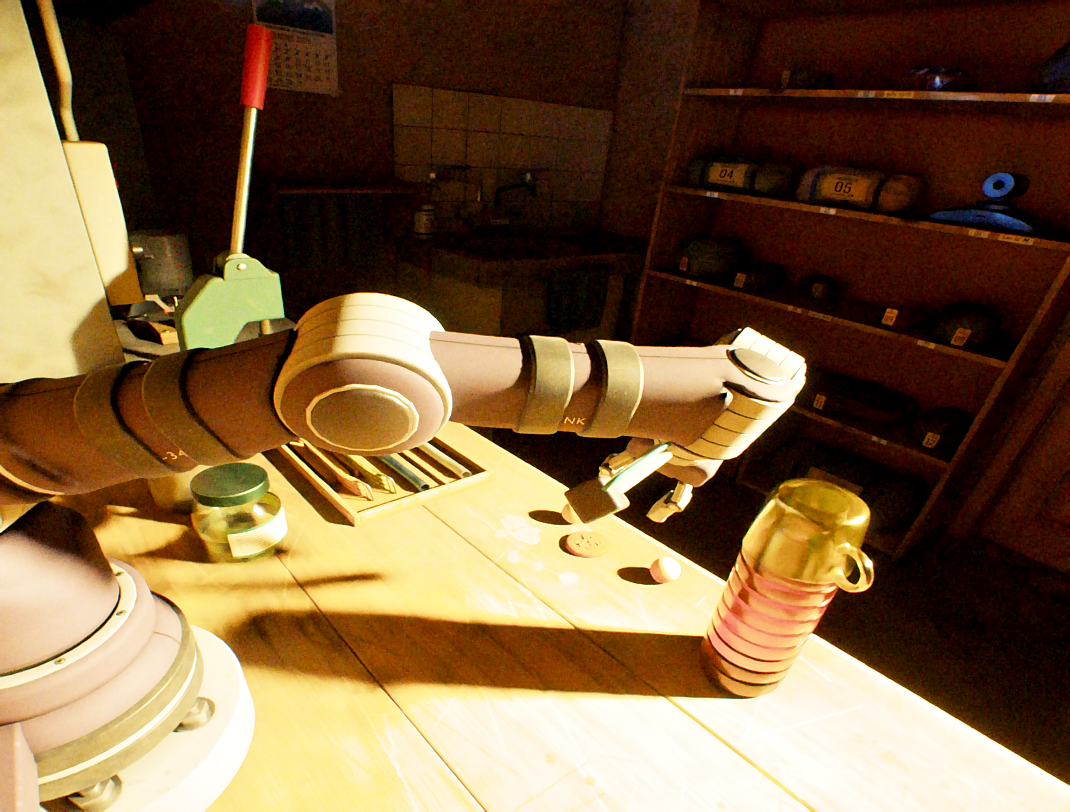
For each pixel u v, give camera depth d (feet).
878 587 5.925
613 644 1.587
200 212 5.876
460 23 6.511
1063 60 4.258
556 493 2.256
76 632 0.894
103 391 0.667
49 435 0.670
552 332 7.195
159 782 1.016
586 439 8.462
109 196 2.610
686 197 7.291
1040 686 4.854
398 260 7.506
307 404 0.647
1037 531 6.400
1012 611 5.712
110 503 1.972
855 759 1.312
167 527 1.884
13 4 2.096
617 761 1.275
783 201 5.991
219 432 0.697
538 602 1.716
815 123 6.541
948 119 5.638
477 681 1.445
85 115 4.917
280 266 6.661
